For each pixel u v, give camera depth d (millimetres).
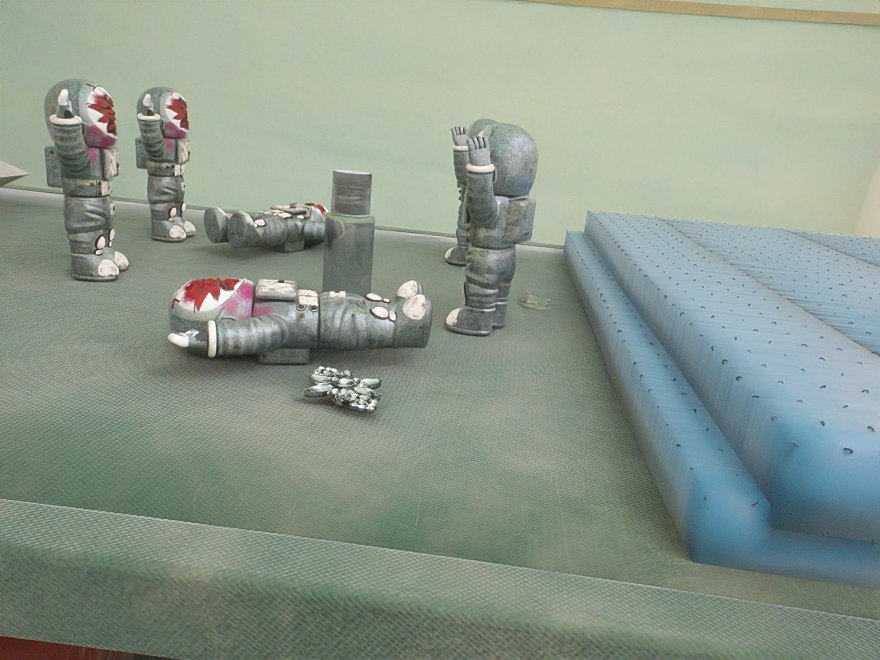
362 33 867
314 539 225
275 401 336
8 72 951
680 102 875
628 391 360
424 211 948
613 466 301
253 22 876
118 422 297
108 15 898
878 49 848
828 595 225
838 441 219
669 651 196
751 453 247
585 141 898
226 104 917
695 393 319
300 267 625
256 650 210
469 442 311
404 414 334
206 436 293
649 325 422
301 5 862
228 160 947
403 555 221
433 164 923
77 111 481
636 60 860
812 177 910
